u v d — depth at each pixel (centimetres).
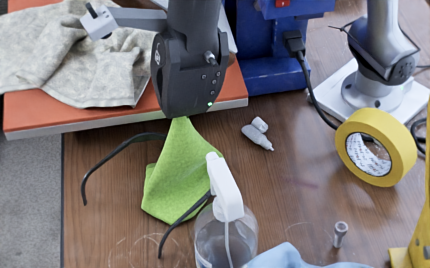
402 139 93.1
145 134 102.5
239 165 104.1
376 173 99.1
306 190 100.5
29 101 101.7
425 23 127.8
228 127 109.7
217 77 84.4
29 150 209.8
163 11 82.5
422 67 118.3
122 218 97.4
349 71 116.4
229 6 118.7
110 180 102.3
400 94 110.1
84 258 92.8
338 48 123.1
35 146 210.9
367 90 108.3
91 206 99.0
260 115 111.5
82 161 105.0
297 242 94.2
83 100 100.9
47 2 119.1
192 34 78.9
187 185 98.0
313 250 93.2
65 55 104.6
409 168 95.8
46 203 195.4
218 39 81.8
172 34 80.7
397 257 90.0
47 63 103.0
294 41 107.8
